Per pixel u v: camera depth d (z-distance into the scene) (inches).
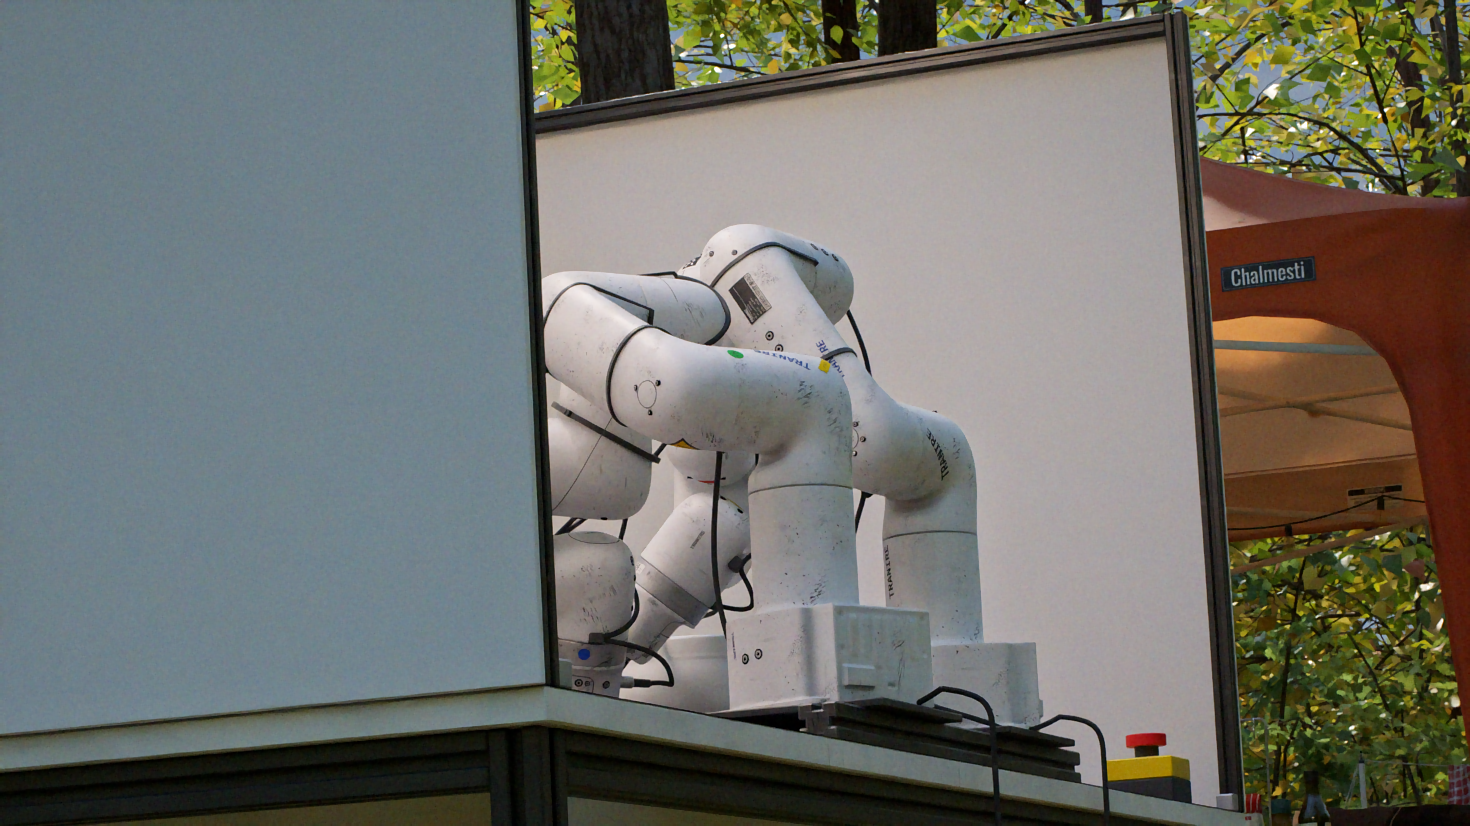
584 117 152.32
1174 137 141.68
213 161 85.21
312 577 83.18
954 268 145.86
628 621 116.82
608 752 84.61
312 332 83.71
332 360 83.43
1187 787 136.95
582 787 83.16
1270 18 1687.98
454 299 82.26
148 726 84.94
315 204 83.96
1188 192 141.46
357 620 82.61
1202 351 140.55
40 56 87.51
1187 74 141.70
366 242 83.32
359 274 83.33
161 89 85.98
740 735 91.33
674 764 88.23
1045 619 143.13
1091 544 142.60
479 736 81.82
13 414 86.94
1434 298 264.76
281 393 83.92
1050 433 143.66
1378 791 1407.08
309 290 83.84
